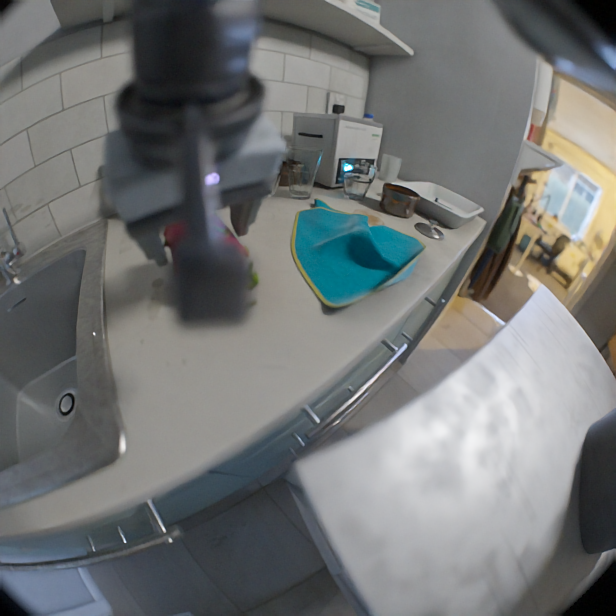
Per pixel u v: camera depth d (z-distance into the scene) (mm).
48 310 306
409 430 108
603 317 547
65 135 227
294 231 344
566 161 1388
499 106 319
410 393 1049
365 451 100
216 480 284
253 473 496
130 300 222
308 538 563
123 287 237
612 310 465
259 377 172
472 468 84
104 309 207
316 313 225
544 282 2082
